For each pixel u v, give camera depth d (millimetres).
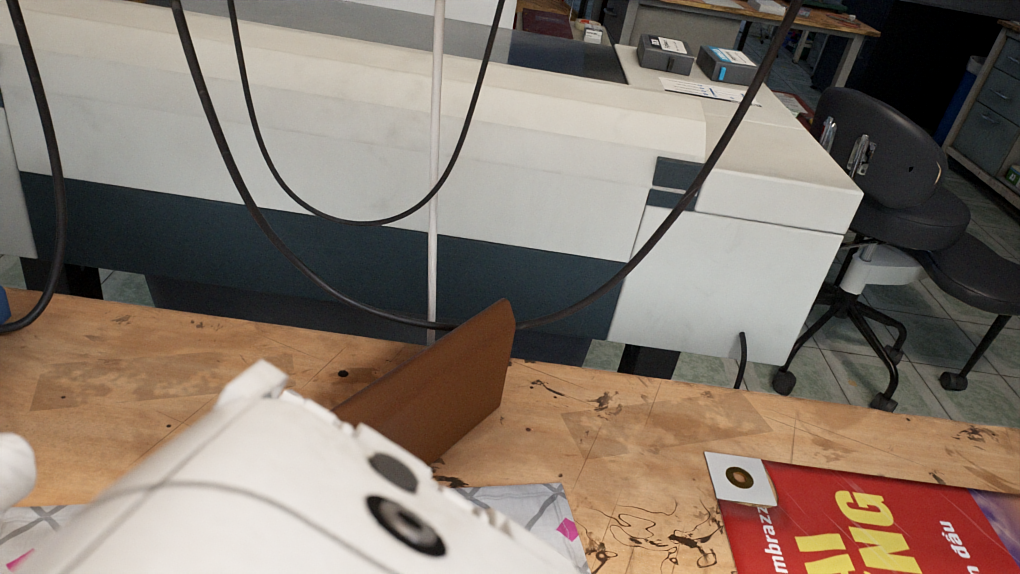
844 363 2203
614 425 555
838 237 754
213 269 793
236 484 50
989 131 3658
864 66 4344
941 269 1947
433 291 571
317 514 52
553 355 1216
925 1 4097
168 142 715
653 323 818
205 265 790
